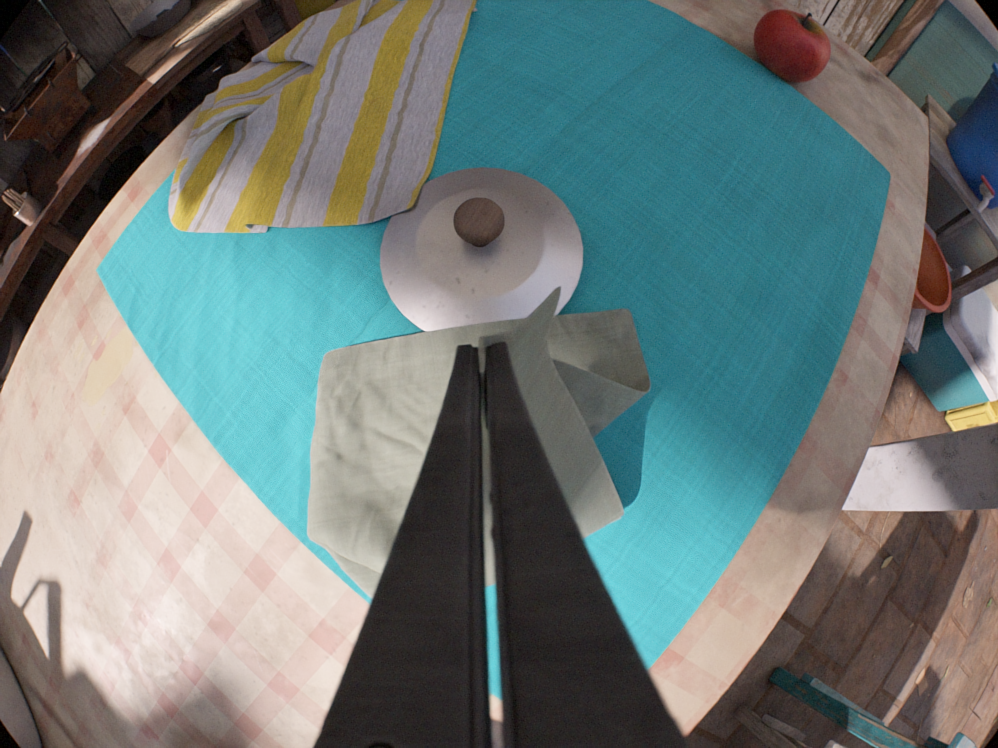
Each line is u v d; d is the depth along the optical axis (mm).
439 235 203
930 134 567
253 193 227
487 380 89
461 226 182
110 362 207
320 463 188
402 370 203
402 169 229
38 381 204
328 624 182
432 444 72
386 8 268
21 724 115
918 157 259
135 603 177
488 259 200
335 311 212
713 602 186
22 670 149
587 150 234
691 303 216
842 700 752
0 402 199
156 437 199
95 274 221
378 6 269
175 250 221
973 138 458
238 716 167
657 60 257
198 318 212
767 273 221
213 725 164
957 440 343
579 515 168
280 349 208
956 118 627
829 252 226
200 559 186
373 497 190
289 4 944
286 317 212
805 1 725
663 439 201
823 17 728
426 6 264
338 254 219
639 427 203
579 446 155
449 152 233
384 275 207
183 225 223
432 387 202
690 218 227
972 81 486
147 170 239
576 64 252
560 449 145
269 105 226
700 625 183
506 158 232
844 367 212
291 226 222
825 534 192
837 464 200
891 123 266
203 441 199
